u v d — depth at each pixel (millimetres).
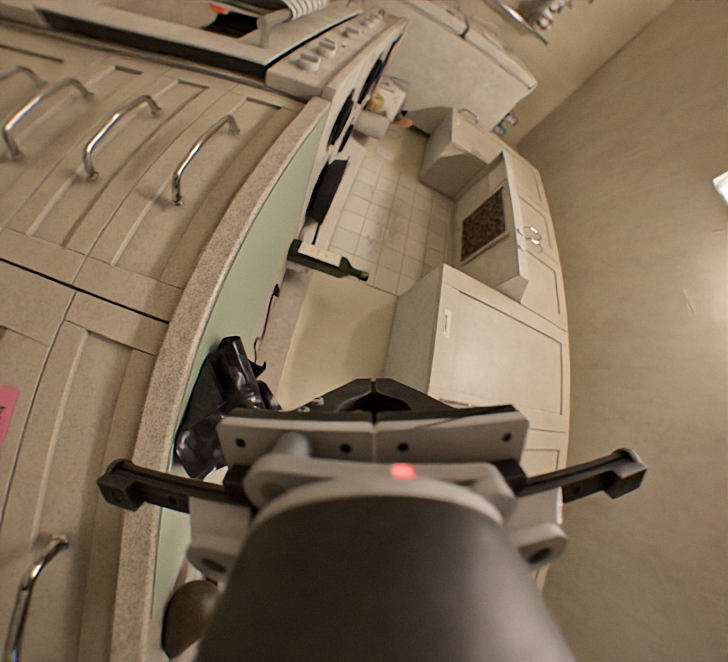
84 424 163
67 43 179
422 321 812
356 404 109
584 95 1388
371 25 510
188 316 216
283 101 353
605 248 1193
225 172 284
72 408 160
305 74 342
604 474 58
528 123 1971
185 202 260
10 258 138
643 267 956
